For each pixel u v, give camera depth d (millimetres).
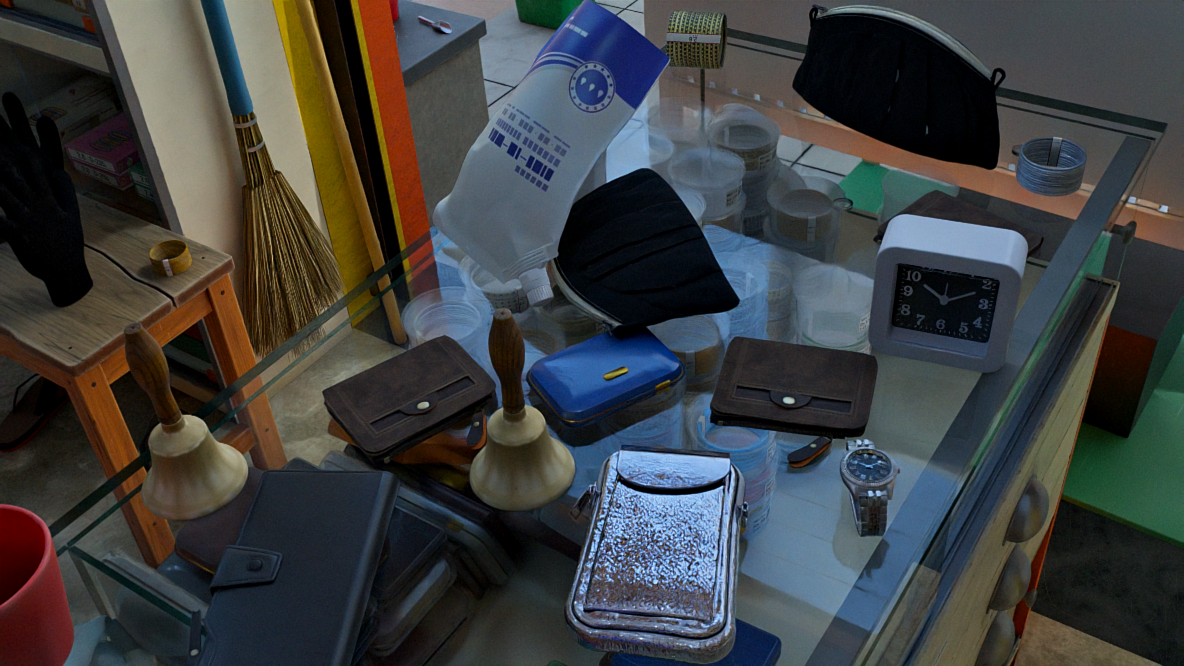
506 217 1091
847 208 1179
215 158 2157
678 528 829
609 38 1049
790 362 995
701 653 767
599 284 1046
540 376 986
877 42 1229
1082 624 1926
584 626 784
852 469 851
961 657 1251
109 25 1890
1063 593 1975
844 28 1260
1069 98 1418
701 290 1004
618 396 964
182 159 2095
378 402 989
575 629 786
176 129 2064
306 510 881
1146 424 1939
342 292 2568
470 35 2749
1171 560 2014
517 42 3717
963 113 1192
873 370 981
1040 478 1347
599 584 797
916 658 1022
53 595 777
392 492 899
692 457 879
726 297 997
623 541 825
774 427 946
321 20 2267
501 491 900
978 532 1123
